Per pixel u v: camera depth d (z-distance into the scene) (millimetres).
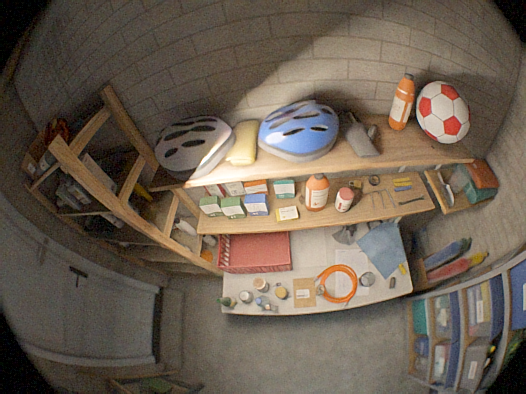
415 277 1109
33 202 411
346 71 460
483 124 464
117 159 582
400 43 337
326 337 1267
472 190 590
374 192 784
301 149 438
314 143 431
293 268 1044
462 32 179
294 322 1409
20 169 289
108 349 669
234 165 501
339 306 860
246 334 1388
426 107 374
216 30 357
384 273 907
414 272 1135
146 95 495
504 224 447
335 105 568
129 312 1115
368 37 351
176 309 1514
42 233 462
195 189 965
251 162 486
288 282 998
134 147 687
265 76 490
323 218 757
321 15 320
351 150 473
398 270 893
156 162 737
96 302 802
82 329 532
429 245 1413
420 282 1158
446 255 889
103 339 683
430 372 463
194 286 1735
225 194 913
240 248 1167
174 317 1460
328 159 466
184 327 1455
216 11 308
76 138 331
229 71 471
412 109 532
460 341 365
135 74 419
